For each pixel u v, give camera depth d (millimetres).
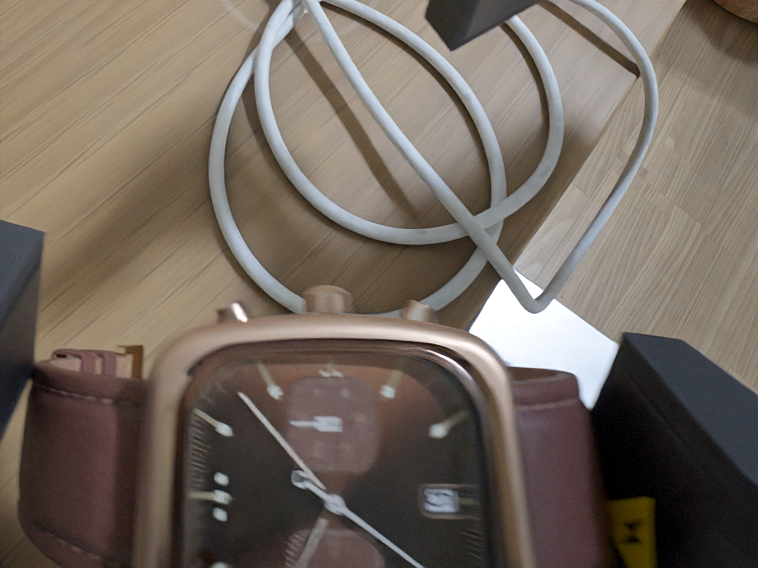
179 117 229
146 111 231
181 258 199
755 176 1020
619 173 1041
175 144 223
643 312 902
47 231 205
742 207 989
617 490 63
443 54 240
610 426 67
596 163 1055
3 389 66
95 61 244
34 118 230
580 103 225
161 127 227
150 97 234
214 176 210
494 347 497
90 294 193
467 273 187
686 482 55
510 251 195
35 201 211
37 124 229
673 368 63
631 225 985
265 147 221
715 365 64
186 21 253
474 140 219
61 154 222
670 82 1142
